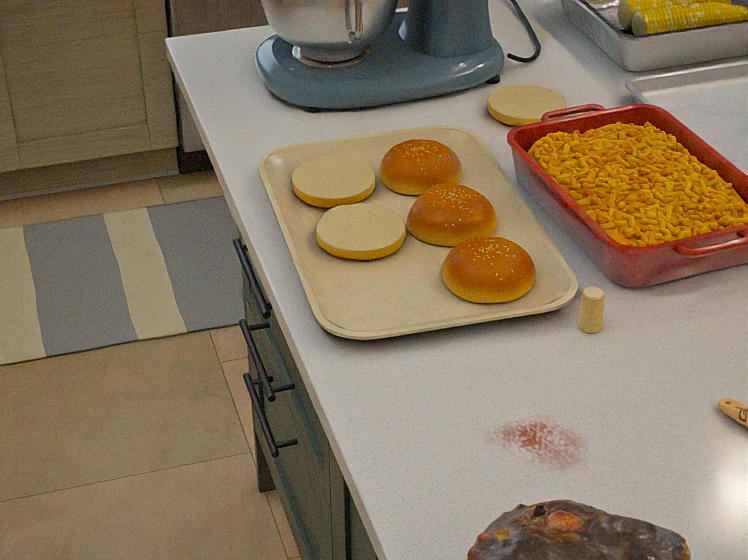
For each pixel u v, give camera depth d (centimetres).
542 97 189.3
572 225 160.2
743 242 150.8
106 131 344.2
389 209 164.5
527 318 149.7
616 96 193.2
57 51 330.6
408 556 120.6
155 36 334.8
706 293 153.3
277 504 259.7
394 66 193.5
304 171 172.3
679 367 142.3
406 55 196.5
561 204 161.3
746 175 162.6
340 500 185.6
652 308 151.0
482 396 138.7
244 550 249.9
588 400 138.0
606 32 200.7
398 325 148.2
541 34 210.7
